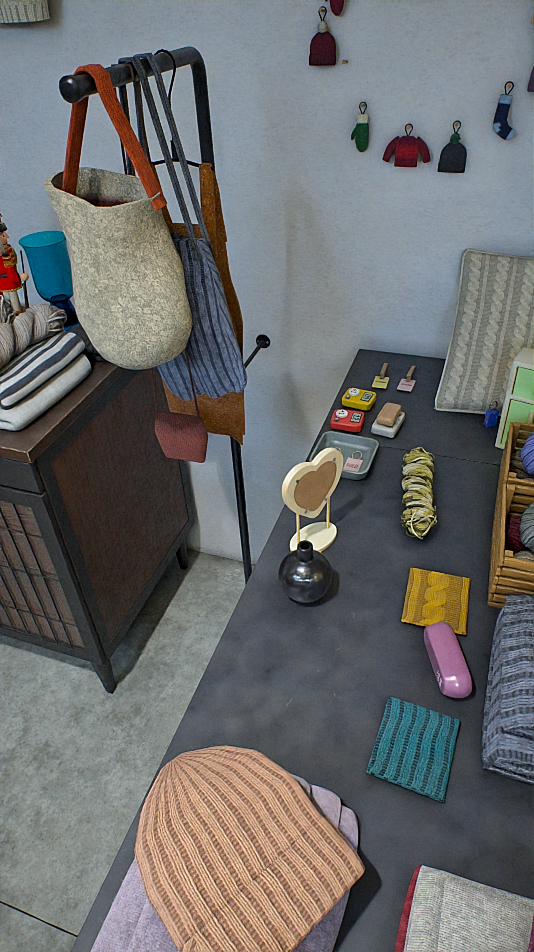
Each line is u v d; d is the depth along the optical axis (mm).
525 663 819
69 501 1547
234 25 1346
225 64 1398
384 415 1369
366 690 905
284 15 1305
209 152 1261
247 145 1490
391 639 971
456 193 1402
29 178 1739
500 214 1399
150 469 1929
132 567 1928
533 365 1190
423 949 609
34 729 1951
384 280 1580
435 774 798
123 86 996
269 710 887
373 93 1337
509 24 1193
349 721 869
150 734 1920
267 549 1133
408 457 1247
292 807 678
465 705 879
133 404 1761
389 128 1368
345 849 655
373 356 1669
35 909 1572
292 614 1017
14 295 1654
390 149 1373
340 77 1340
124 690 2043
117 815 1739
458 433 1382
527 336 1359
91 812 1749
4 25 1507
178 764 686
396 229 1494
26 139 1670
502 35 1206
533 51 1205
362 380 1576
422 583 1043
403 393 1520
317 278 1636
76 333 1712
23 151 1694
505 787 790
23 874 1635
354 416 1411
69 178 992
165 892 579
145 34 1416
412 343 1659
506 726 781
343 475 1268
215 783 674
